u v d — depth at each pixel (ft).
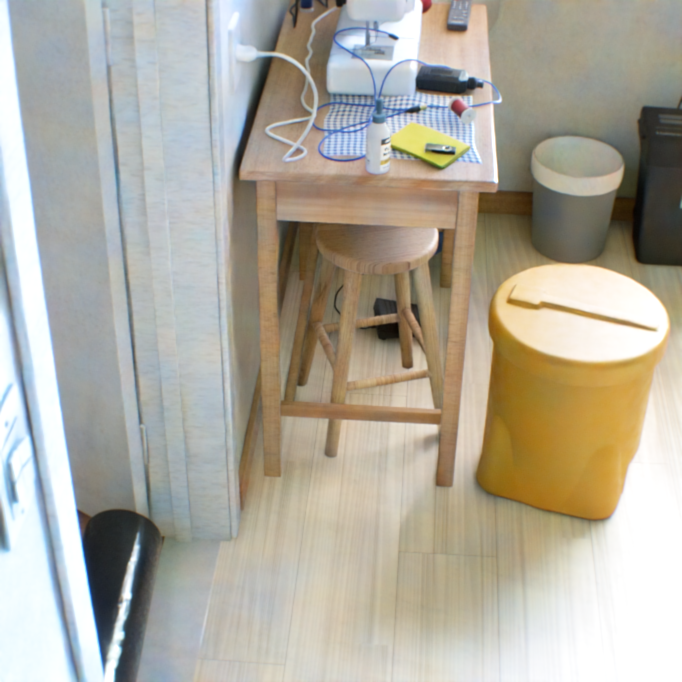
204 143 6.622
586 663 7.480
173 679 7.330
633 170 11.455
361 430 9.217
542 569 8.115
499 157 11.478
